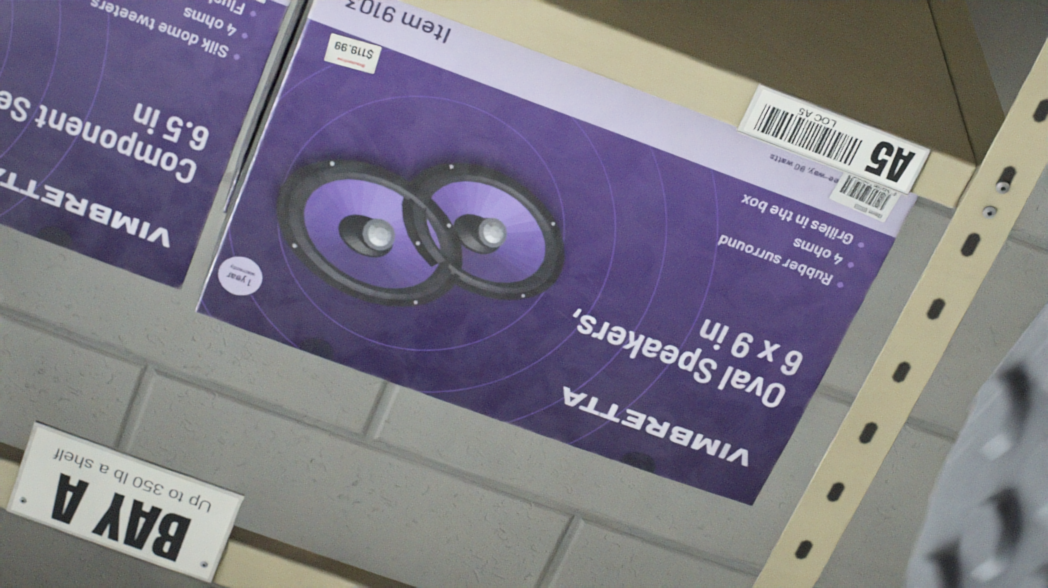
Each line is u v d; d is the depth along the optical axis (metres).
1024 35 2.034
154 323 2.120
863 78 1.596
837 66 1.595
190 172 1.561
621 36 1.497
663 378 1.637
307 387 2.154
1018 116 1.531
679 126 1.557
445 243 1.587
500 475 2.203
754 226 1.590
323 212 1.574
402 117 1.547
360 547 2.232
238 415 2.165
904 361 1.606
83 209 1.569
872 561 2.262
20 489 1.623
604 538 2.238
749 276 1.606
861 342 2.157
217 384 2.150
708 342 1.626
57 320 2.115
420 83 1.537
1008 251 2.123
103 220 1.573
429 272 1.596
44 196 1.564
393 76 1.534
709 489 1.677
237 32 1.520
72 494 1.626
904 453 2.210
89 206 1.569
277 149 1.553
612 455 1.662
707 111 1.522
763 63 1.545
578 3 1.504
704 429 1.656
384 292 1.601
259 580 1.666
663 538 2.240
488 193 1.572
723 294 1.611
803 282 1.609
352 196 1.570
